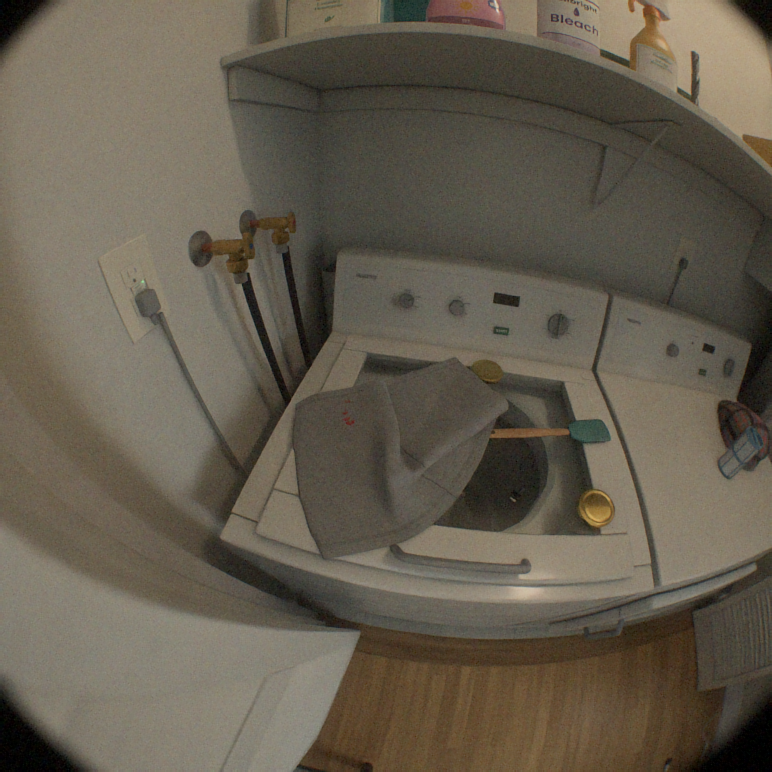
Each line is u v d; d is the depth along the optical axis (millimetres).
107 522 173
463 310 662
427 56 314
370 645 831
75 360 218
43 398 176
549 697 585
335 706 621
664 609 486
